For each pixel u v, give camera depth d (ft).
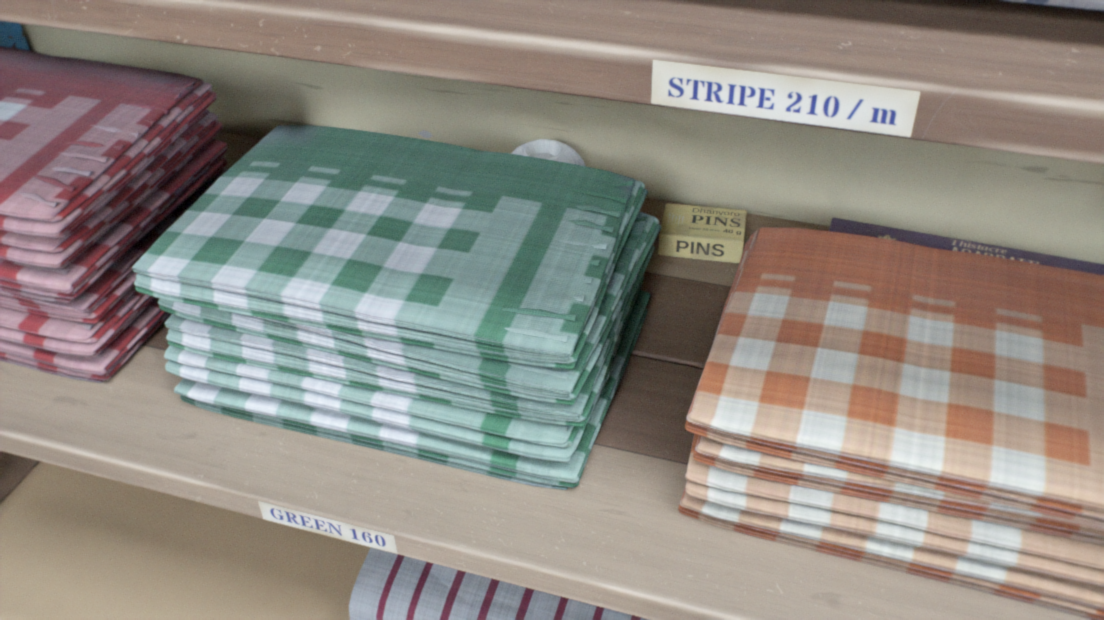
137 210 2.171
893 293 1.880
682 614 1.744
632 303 2.189
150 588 2.965
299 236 1.938
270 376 1.984
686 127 2.534
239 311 1.882
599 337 1.852
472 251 1.892
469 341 1.748
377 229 1.949
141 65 2.960
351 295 1.807
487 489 1.936
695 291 2.372
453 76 1.221
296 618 2.875
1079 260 2.325
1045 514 1.602
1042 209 2.377
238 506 1.975
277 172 2.122
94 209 2.012
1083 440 1.598
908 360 1.745
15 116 2.181
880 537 1.710
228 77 2.887
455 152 2.170
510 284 1.819
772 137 2.478
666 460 1.980
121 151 2.077
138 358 2.247
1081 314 1.829
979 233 2.465
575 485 1.907
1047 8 1.183
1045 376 1.705
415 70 1.232
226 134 2.984
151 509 3.188
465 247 1.902
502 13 1.214
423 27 1.194
